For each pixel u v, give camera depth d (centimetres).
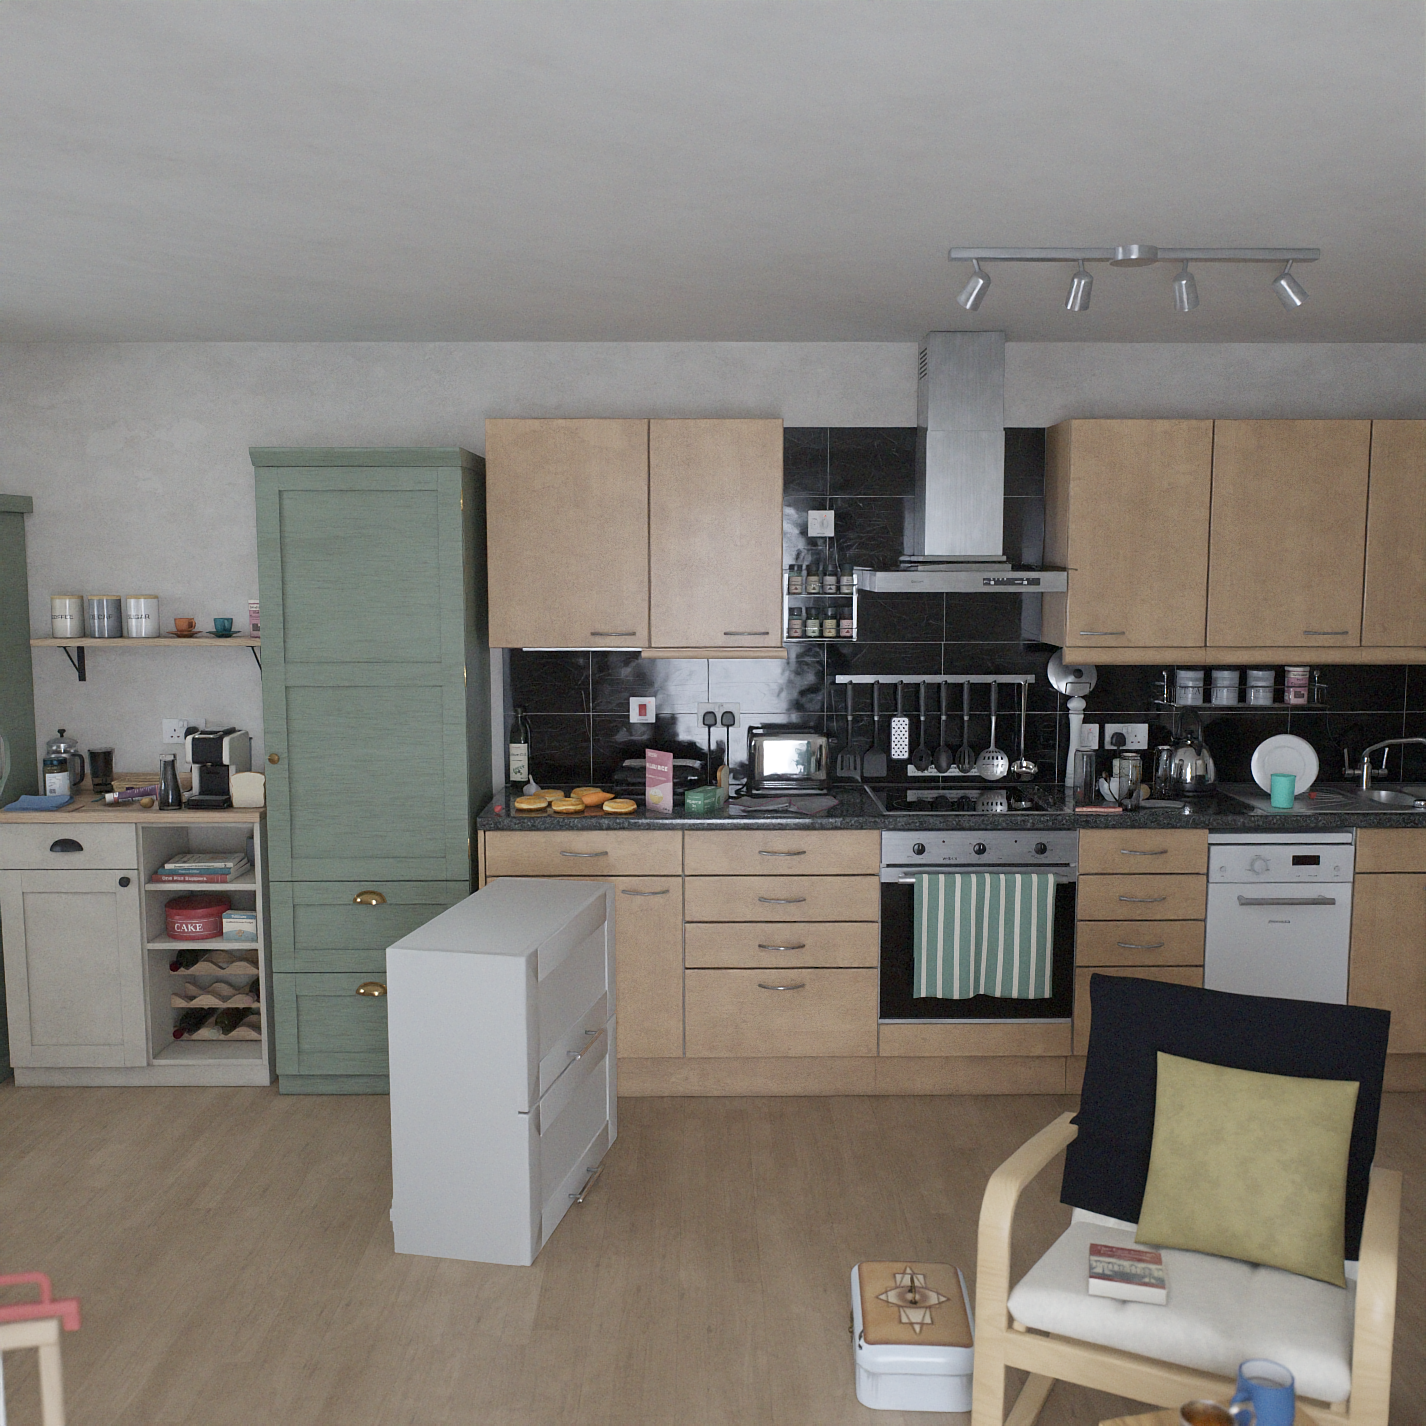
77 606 458.3
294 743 424.1
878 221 295.8
